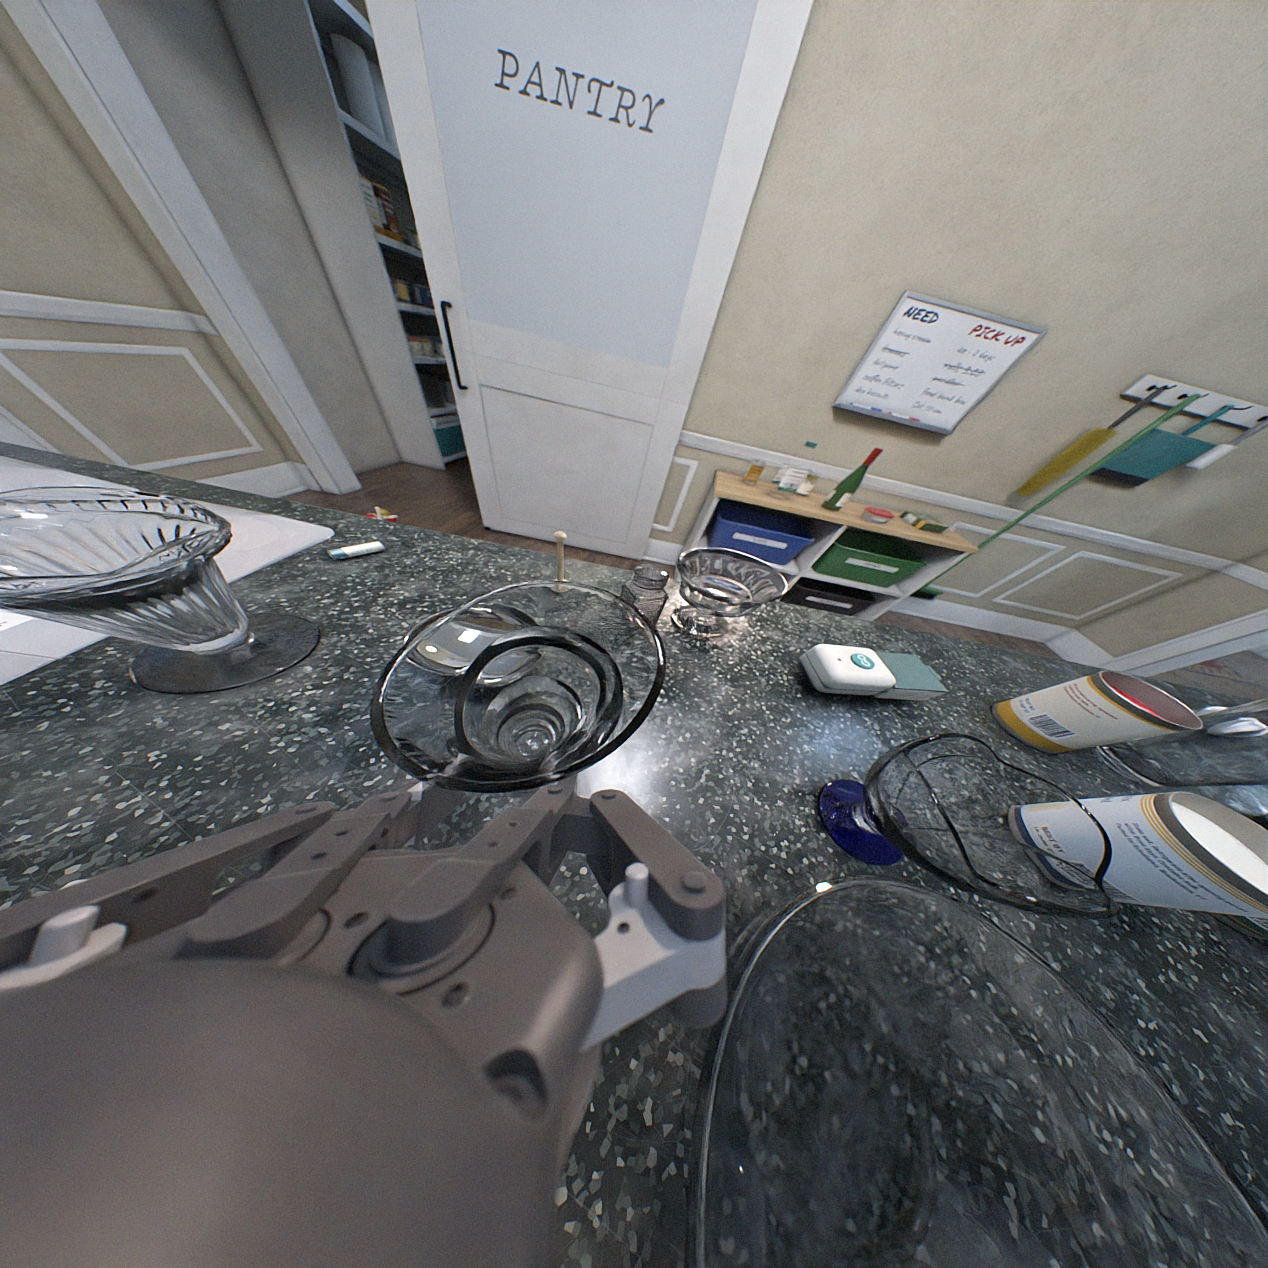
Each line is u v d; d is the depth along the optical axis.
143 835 0.170
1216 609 1.702
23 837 0.162
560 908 0.061
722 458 1.570
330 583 0.336
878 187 0.910
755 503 1.363
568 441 1.536
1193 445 1.262
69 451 1.201
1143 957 0.217
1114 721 0.294
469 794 0.214
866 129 0.843
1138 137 0.808
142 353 1.278
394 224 1.708
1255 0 0.676
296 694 0.242
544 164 0.913
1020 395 1.243
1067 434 1.326
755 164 0.869
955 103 0.801
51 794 0.176
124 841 0.168
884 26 0.739
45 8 0.842
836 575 1.689
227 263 1.271
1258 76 0.735
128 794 0.182
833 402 1.333
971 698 0.396
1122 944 0.221
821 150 0.875
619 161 0.894
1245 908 0.176
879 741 0.316
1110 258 0.961
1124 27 0.711
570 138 0.874
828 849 0.231
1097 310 1.046
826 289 1.080
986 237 0.957
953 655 0.464
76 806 0.174
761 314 1.147
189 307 1.331
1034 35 0.728
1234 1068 0.183
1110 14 0.702
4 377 1.047
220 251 1.244
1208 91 0.754
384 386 2.169
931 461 1.470
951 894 0.224
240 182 1.368
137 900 0.063
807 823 0.242
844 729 0.319
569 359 1.270
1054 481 1.477
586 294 1.119
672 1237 0.118
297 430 1.698
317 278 1.716
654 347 1.214
